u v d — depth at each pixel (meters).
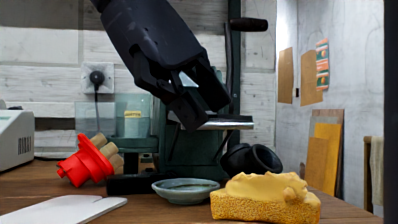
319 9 4.913
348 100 4.212
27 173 0.773
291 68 5.764
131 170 0.730
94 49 1.054
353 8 4.138
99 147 0.652
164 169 0.693
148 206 0.517
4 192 0.595
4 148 0.758
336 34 4.485
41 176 0.740
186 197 0.511
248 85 1.120
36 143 1.027
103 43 1.058
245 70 1.120
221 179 0.709
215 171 0.708
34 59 1.031
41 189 0.620
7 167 0.774
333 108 4.532
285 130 5.984
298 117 5.509
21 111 0.850
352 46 4.148
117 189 0.583
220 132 0.710
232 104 0.805
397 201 0.112
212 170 0.707
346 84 4.257
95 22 1.056
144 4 0.439
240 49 1.080
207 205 0.526
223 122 0.479
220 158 0.709
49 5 1.039
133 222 0.443
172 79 0.425
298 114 5.511
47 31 1.037
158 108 0.734
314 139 4.877
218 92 0.486
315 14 5.022
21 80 1.024
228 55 0.853
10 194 0.581
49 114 1.006
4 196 0.568
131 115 0.710
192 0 1.098
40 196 0.571
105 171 0.619
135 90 1.070
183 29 0.475
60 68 1.040
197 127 0.436
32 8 1.032
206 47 1.101
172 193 0.508
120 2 0.424
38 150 1.030
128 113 0.709
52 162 0.938
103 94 1.056
